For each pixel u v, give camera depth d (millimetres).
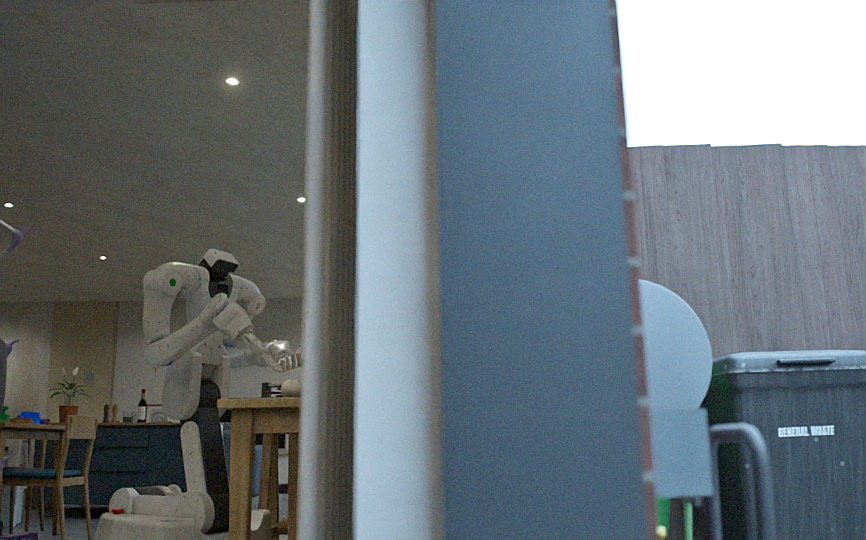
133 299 9865
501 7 807
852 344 2845
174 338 2596
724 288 2891
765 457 882
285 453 9539
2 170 5102
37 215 6150
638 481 699
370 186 814
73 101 4101
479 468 701
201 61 3713
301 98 4138
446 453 704
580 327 731
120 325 9888
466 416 711
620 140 824
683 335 1557
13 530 5102
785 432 2209
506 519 691
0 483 4241
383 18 859
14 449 9512
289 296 9843
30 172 5161
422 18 859
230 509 2071
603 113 780
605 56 795
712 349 2846
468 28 801
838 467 2194
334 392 1091
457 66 791
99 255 7517
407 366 771
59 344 9819
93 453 6067
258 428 2135
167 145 4759
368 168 819
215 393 2786
